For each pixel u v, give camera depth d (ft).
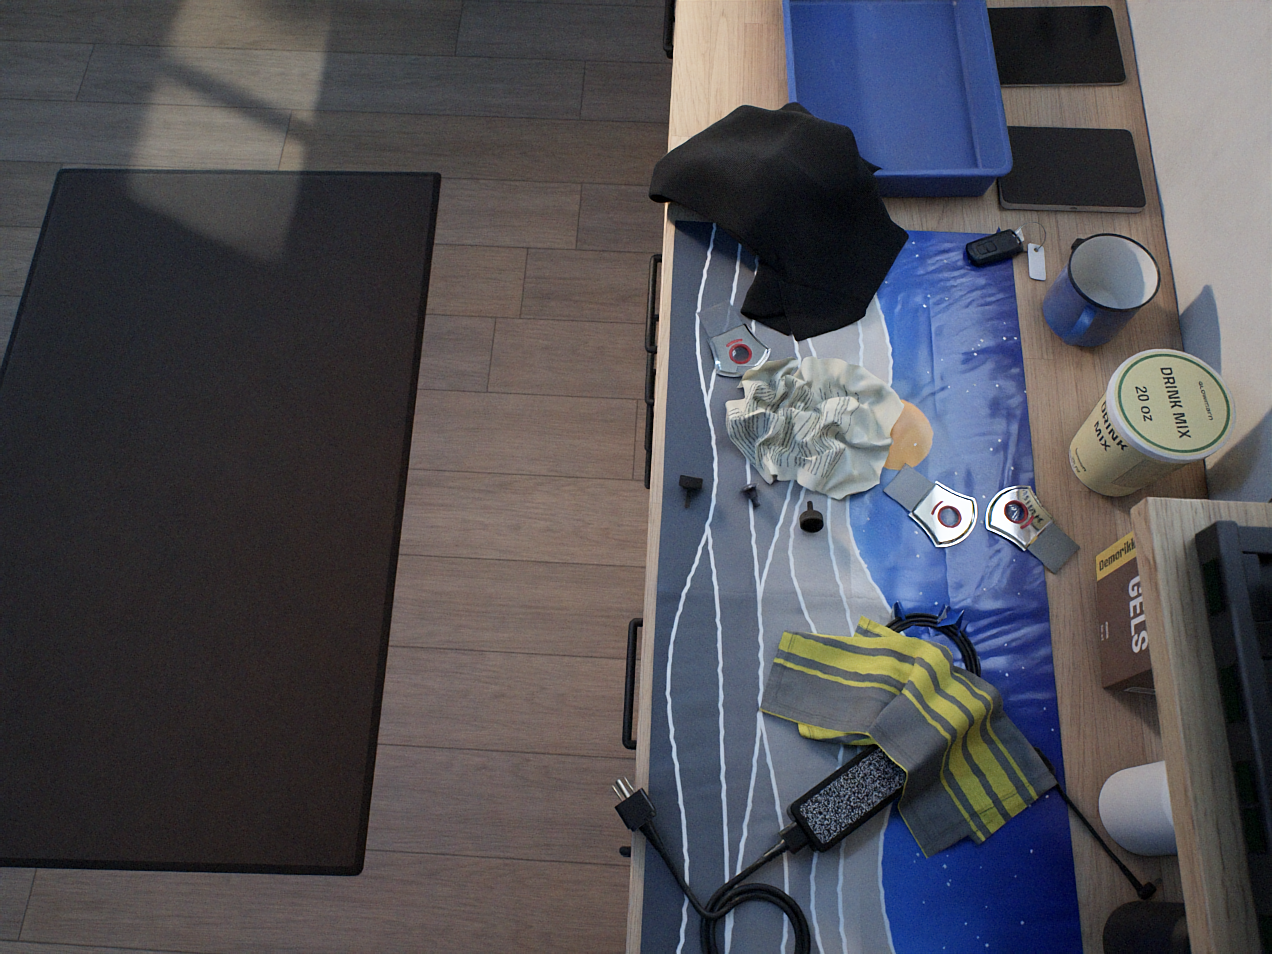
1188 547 2.086
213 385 6.706
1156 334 3.432
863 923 2.749
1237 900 1.833
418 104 7.608
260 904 5.517
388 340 6.820
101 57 7.820
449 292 6.980
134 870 5.586
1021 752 2.878
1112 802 2.762
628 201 7.251
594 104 7.588
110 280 7.026
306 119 7.566
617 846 5.610
